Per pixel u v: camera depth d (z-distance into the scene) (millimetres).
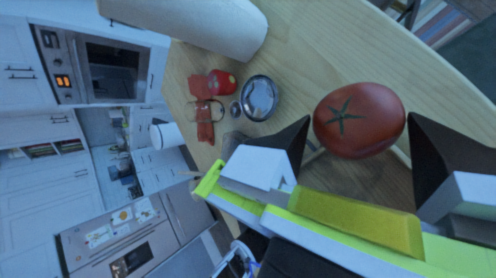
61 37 858
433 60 157
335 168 250
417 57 165
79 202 1818
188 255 2438
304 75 261
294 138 95
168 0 159
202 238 2709
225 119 435
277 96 275
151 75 1477
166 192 2190
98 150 2538
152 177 2311
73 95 1188
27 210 1482
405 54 172
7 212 1366
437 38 621
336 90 108
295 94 279
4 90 859
